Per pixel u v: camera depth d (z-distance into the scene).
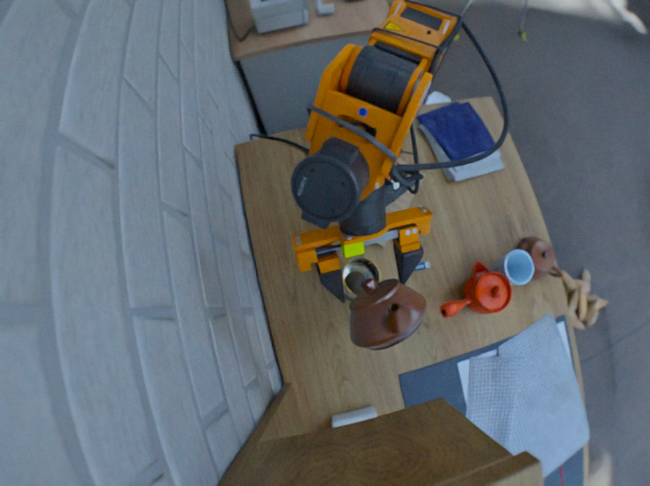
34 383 0.100
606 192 1.639
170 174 0.326
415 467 0.197
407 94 0.239
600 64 1.857
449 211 0.677
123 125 0.233
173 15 0.399
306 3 0.923
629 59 1.903
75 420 0.118
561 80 1.798
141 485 0.146
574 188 1.641
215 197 0.489
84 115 0.175
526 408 0.589
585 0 2.048
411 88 0.236
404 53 0.264
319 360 0.622
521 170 0.697
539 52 1.844
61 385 0.119
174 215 0.322
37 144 0.129
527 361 0.609
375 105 0.258
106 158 0.202
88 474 0.110
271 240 0.667
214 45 0.695
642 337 1.462
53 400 0.109
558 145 1.694
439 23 0.309
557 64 1.828
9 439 0.073
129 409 0.164
